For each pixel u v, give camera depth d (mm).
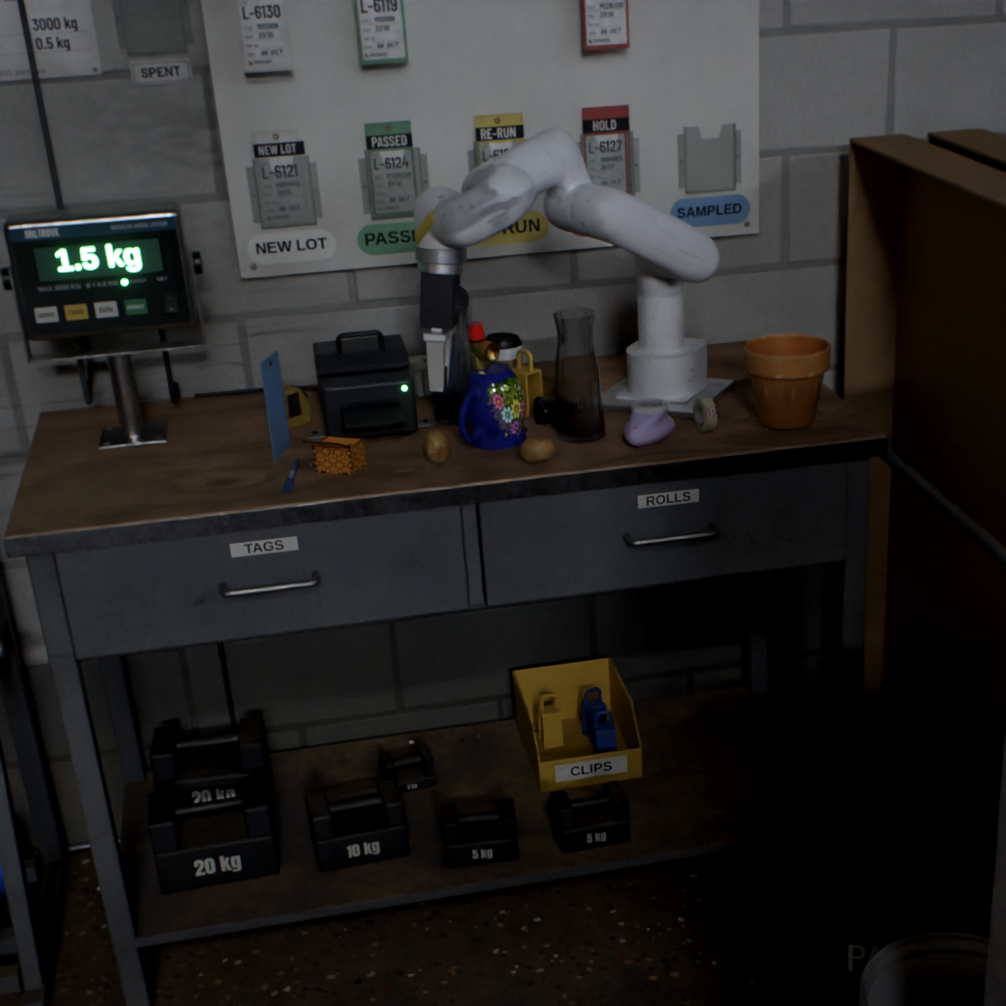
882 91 3017
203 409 2874
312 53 2747
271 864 2867
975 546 2920
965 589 2991
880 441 2615
